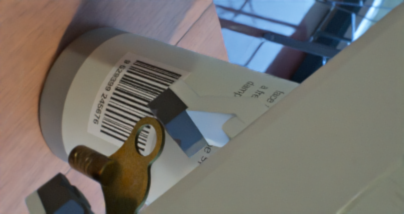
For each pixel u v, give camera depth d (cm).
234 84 25.3
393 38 13.9
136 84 26.6
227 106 16.1
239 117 15.5
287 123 13.5
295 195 12.1
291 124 13.5
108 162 17.8
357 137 12.4
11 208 30.3
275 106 14.2
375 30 14.4
